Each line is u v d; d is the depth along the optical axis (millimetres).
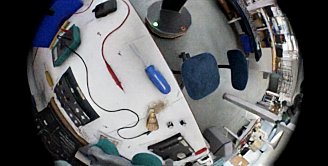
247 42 976
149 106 253
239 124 2087
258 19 1040
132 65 218
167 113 271
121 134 256
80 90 190
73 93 173
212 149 1075
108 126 239
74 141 174
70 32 111
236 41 1246
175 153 314
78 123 178
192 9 949
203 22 1032
